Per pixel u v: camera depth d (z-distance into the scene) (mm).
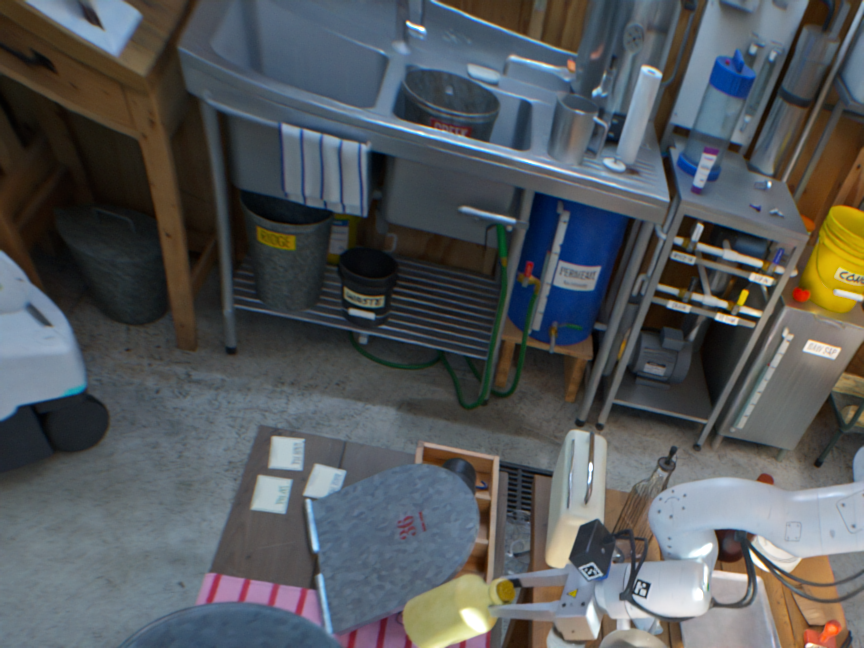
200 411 2494
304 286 2541
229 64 1998
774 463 3183
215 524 2254
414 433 2704
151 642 883
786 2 2333
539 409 2971
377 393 2772
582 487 1414
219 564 1326
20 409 2023
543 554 1505
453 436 2750
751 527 939
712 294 2975
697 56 2418
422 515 1364
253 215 2310
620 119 2337
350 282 2513
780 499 951
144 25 2113
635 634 1356
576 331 2820
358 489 1435
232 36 2177
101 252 2396
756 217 2359
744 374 2860
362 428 2649
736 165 2583
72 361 2026
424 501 1378
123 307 2568
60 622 1946
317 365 2773
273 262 2434
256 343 2755
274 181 2228
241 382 2621
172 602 2069
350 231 2752
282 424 2558
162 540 2172
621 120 2339
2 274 1948
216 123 2098
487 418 2857
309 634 941
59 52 2011
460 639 1141
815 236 2982
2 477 2146
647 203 2266
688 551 998
